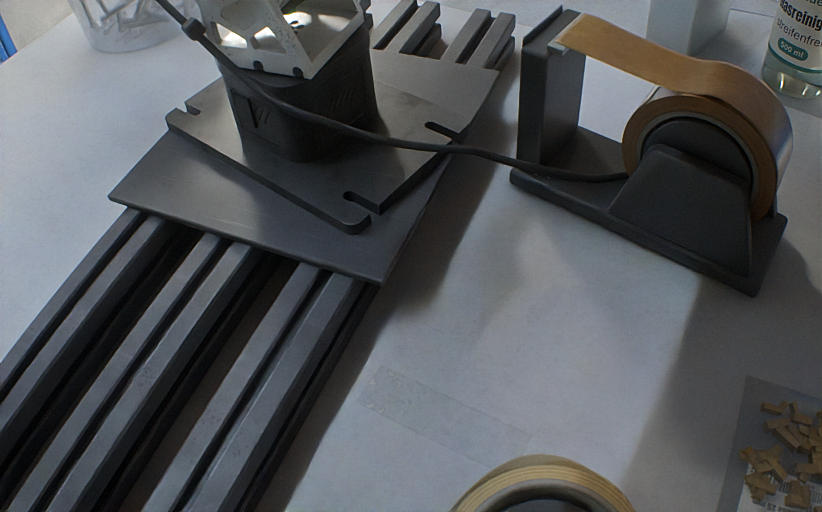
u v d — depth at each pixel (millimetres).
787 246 441
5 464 355
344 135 461
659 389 379
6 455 358
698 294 421
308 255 409
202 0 385
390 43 572
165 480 322
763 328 399
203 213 441
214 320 404
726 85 362
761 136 349
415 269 455
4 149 596
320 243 414
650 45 403
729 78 368
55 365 378
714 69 376
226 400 352
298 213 433
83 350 409
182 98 615
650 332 406
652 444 357
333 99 435
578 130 511
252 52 402
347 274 401
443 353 410
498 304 430
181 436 383
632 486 342
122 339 433
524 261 452
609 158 487
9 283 476
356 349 416
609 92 570
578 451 359
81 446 344
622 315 416
